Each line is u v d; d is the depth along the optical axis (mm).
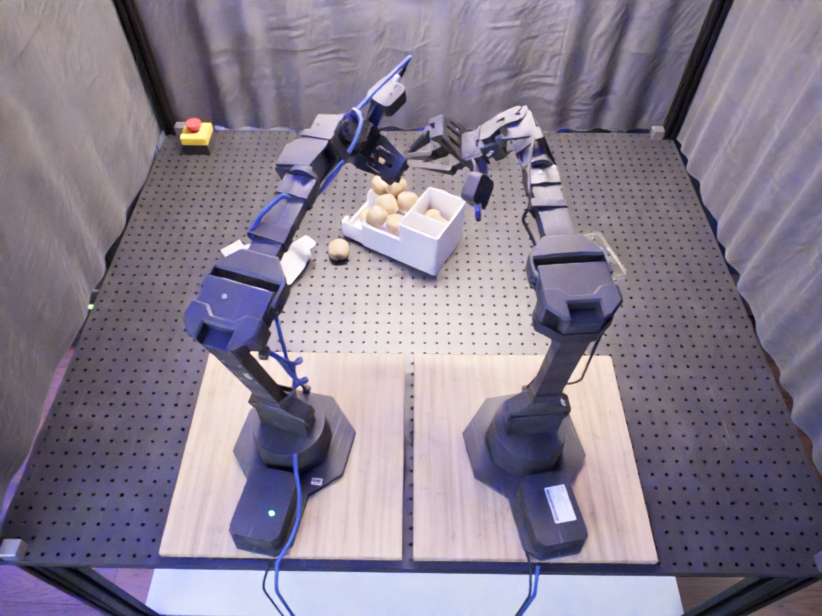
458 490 1039
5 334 1047
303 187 813
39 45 1133
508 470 1045
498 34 1476
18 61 1069
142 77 1562
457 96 1622
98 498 1046
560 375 850
